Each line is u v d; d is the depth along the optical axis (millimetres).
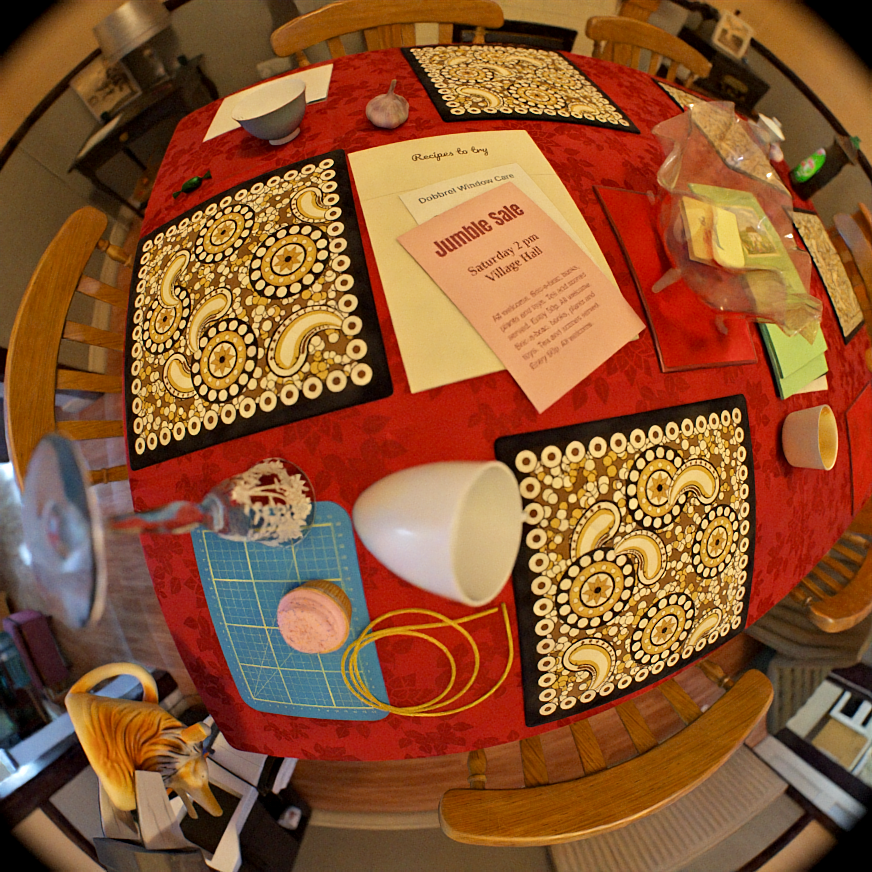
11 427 177
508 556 205
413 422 264
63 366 761
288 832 688
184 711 880
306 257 269
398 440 263
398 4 240
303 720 248
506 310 262
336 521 257
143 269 272
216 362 264
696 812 375
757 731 884
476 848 643
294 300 267
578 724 303
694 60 262
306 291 267
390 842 716
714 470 256
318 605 211
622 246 268
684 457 257
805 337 248
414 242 266
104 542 991
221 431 260
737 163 285
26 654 601
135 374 264
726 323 265
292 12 429
